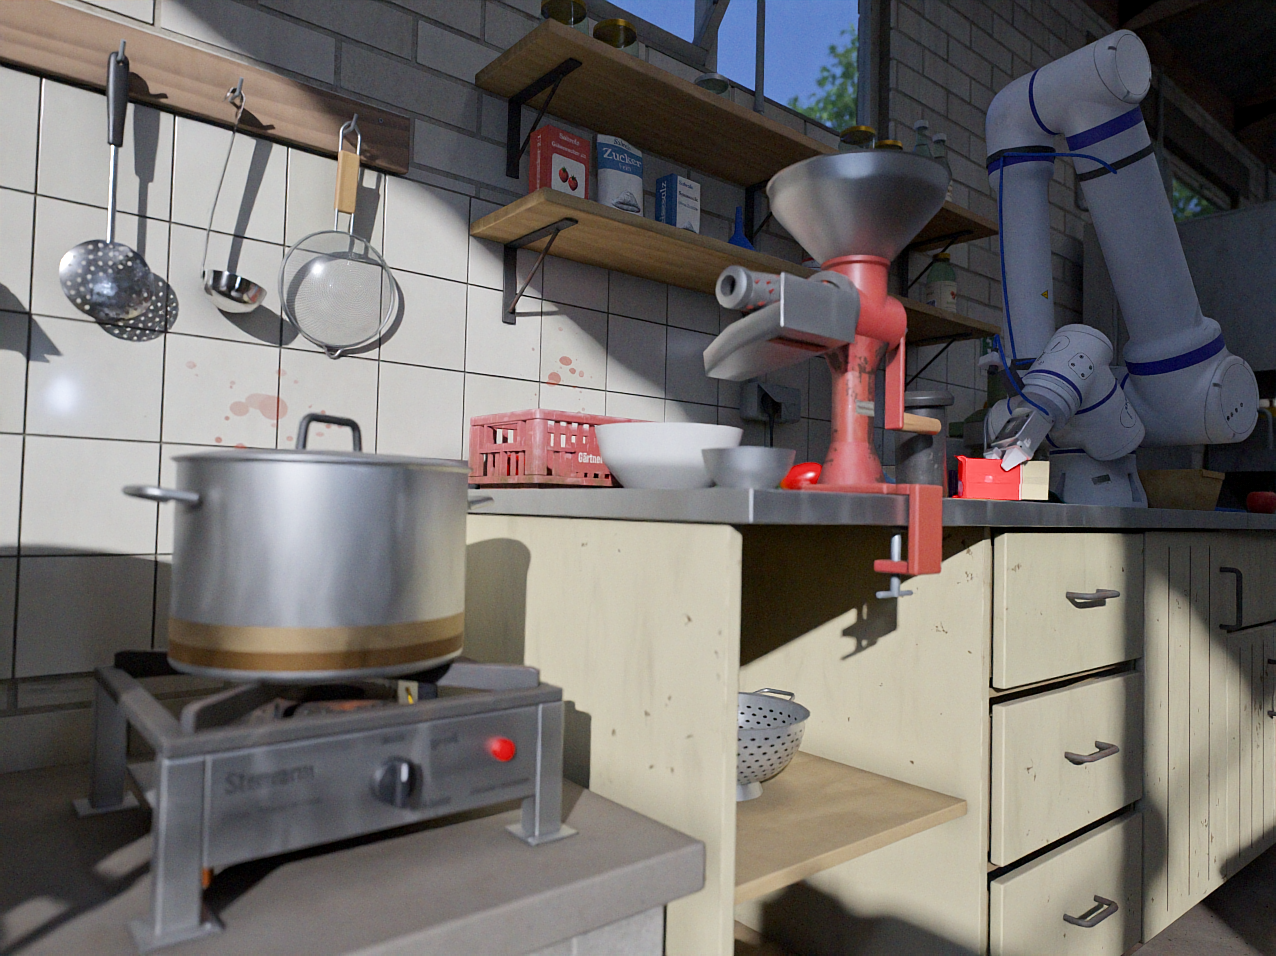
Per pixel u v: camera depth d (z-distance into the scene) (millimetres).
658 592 975
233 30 1238
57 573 1089
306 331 1290
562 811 945
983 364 1402
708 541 916
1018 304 1562
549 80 1437
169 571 1170
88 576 1110
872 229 1070
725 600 893
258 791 696
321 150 1301
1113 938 1442
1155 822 1563
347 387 1329
